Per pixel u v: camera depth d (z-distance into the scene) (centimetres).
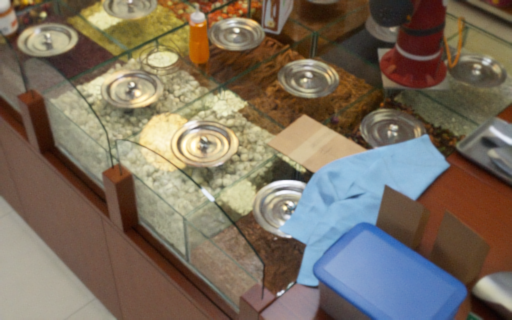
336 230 158.1
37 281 257.4
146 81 204.4
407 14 174.0
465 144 185.8
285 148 183.1
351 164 178.8
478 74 211.6
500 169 180.0
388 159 178.7
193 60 209.1
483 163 178.1
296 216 165.8
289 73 209.2
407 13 173.5
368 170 176.0
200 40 203.8
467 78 210.2
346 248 141.8
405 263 139.4
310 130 188.8
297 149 183.0
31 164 220.0
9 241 270.8
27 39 217.8
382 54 215.2
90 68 207.0
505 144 181.3
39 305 249.8
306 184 173.7
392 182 174.6
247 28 226.7
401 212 151.2
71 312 248.1
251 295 148.5
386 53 213.9
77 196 200.2
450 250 149.3
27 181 234.7
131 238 184.2
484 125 190.2
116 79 203.8
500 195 173.3
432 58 200.5
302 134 187.4
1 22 212.0
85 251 224.1
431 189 174.1
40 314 247.1
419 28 193.8
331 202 166.9
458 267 149.6
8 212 281.8
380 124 193.2
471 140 187.4
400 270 138.1
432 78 203.9
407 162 180.5
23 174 233.9
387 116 195.4
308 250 157.4
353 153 182.5
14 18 216.0
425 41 195.6
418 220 149.0
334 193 166.2
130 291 208.5
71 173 201.3
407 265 139.0
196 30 201.6
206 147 183.6
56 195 216.4
